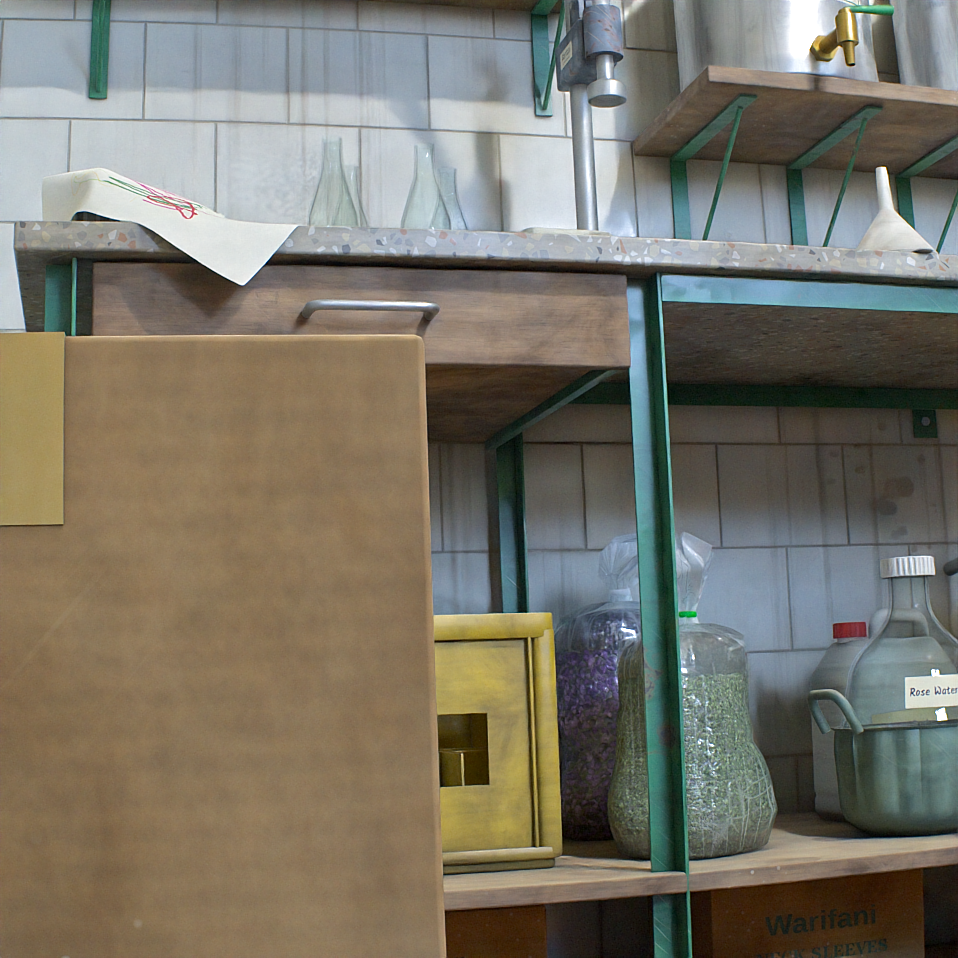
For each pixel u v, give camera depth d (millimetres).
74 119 2092
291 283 1520
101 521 475
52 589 469
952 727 1724
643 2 2328
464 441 2166
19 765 460
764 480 2267
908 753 1721
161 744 469
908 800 1718
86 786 463
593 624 1968
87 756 464
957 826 1728
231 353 490
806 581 2262
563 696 1964
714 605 2222
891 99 2068
